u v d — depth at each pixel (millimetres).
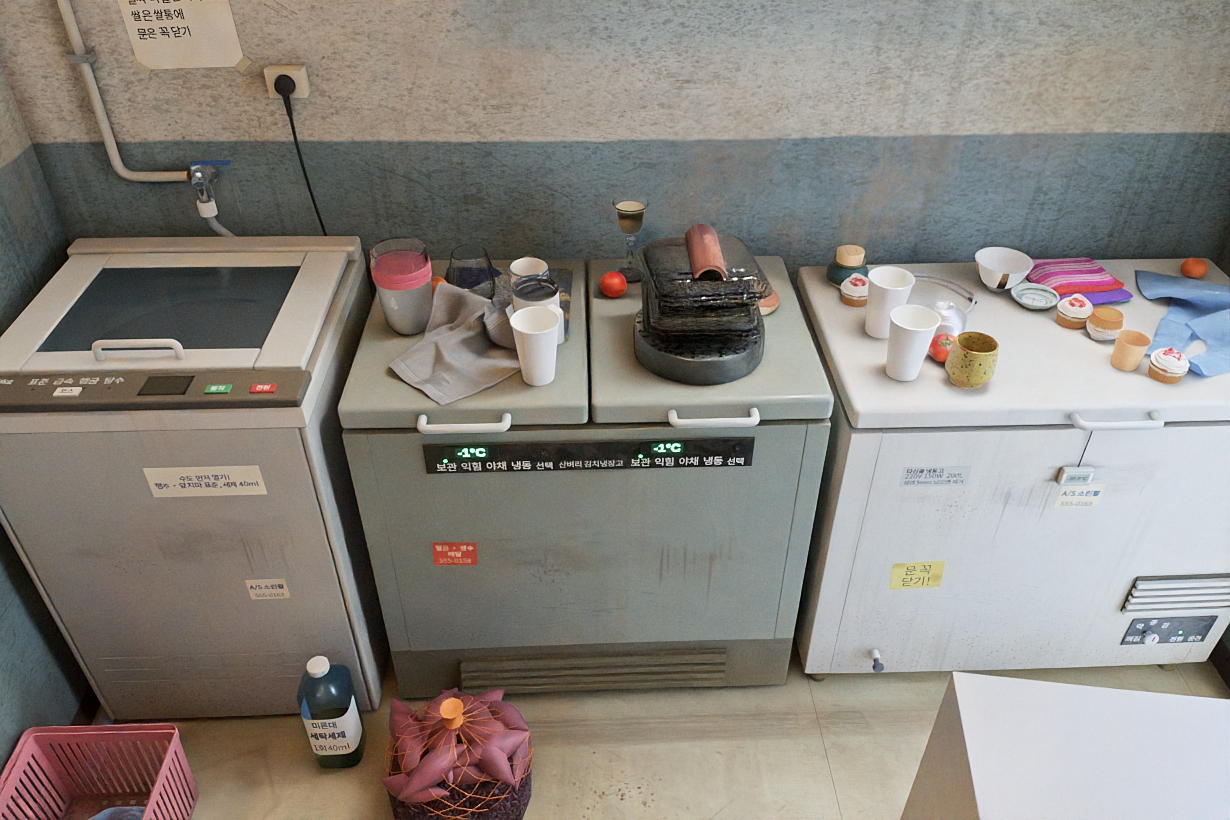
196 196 2033
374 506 1784
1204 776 1110
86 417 1589
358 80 1897
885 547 1916
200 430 1617
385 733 2115
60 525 1737
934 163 2060
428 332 1822
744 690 2209
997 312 1962
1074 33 1902
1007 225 2161
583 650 2079
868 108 1978
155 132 1945
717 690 2208
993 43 1908
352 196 2047
